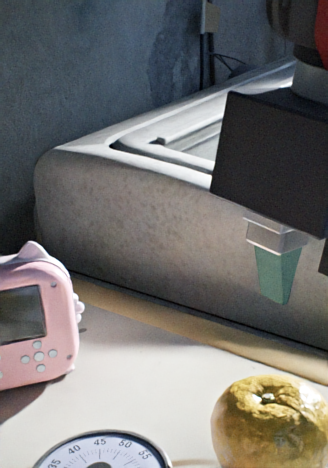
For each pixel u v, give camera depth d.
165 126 0.830
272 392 0.421
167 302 0.752
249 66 1.298
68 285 0.510
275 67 1.078
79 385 0.529
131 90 1.199
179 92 1.302
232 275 0.681
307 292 0.636
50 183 0.793
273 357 0.542
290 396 0.414
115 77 1.162
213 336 0.574
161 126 0.830
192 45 1.306
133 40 1.180
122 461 0.416
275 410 0.404
